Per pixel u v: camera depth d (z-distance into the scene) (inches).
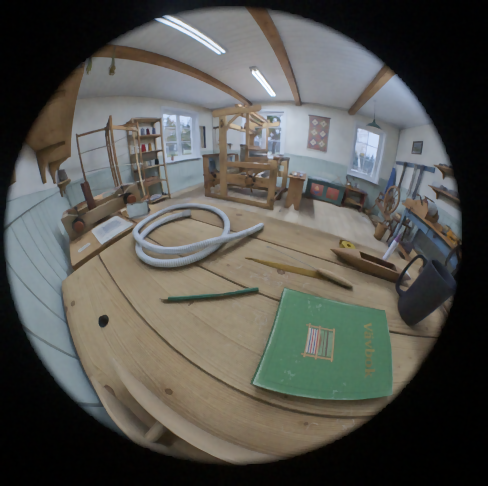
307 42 15.67
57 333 2.86
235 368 4.77
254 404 3.21
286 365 4.26
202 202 22.03
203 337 6.11
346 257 10.01
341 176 99.96
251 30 15.13
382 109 37.19
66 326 4.26
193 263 10.94
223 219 16.09
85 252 12.08
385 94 22.02
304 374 3.73
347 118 70.61
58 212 17.62
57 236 12.10
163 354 5.03
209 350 5.53
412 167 40.30
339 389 2.61
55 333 2.68
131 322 6.16
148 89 53.56
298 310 6.61
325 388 2.90
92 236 15.21
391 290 6.82
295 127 101.02
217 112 70.81
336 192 100.25
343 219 83.23
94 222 17.73
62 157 18.00
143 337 5.58
